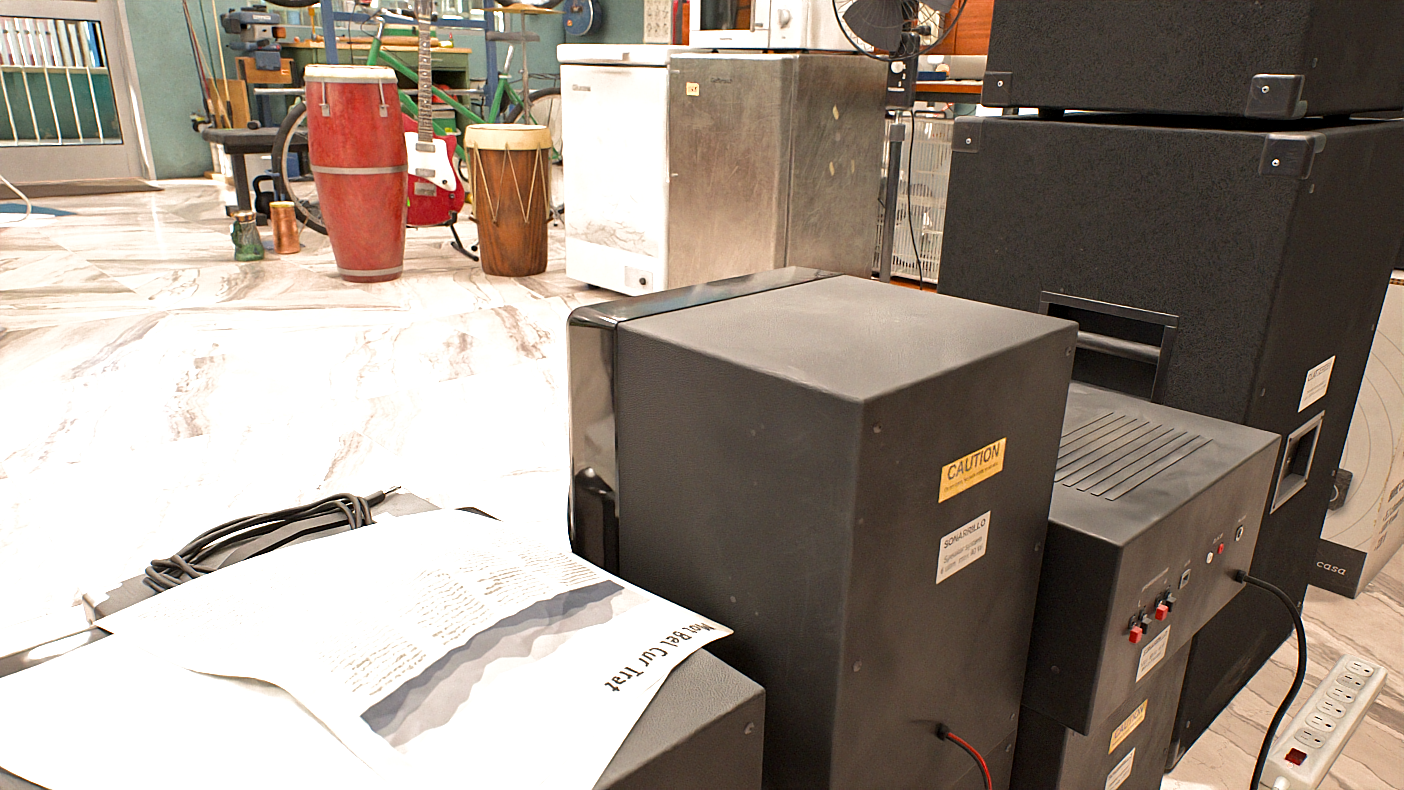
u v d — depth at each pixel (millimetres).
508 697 462
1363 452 1471
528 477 1899
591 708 462
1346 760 1173
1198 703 1143
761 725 491
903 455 497
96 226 4463
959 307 639
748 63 2620
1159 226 1002
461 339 2825
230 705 449
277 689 449
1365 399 1454
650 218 3065
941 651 588
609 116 3106
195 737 431
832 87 2695
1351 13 937
